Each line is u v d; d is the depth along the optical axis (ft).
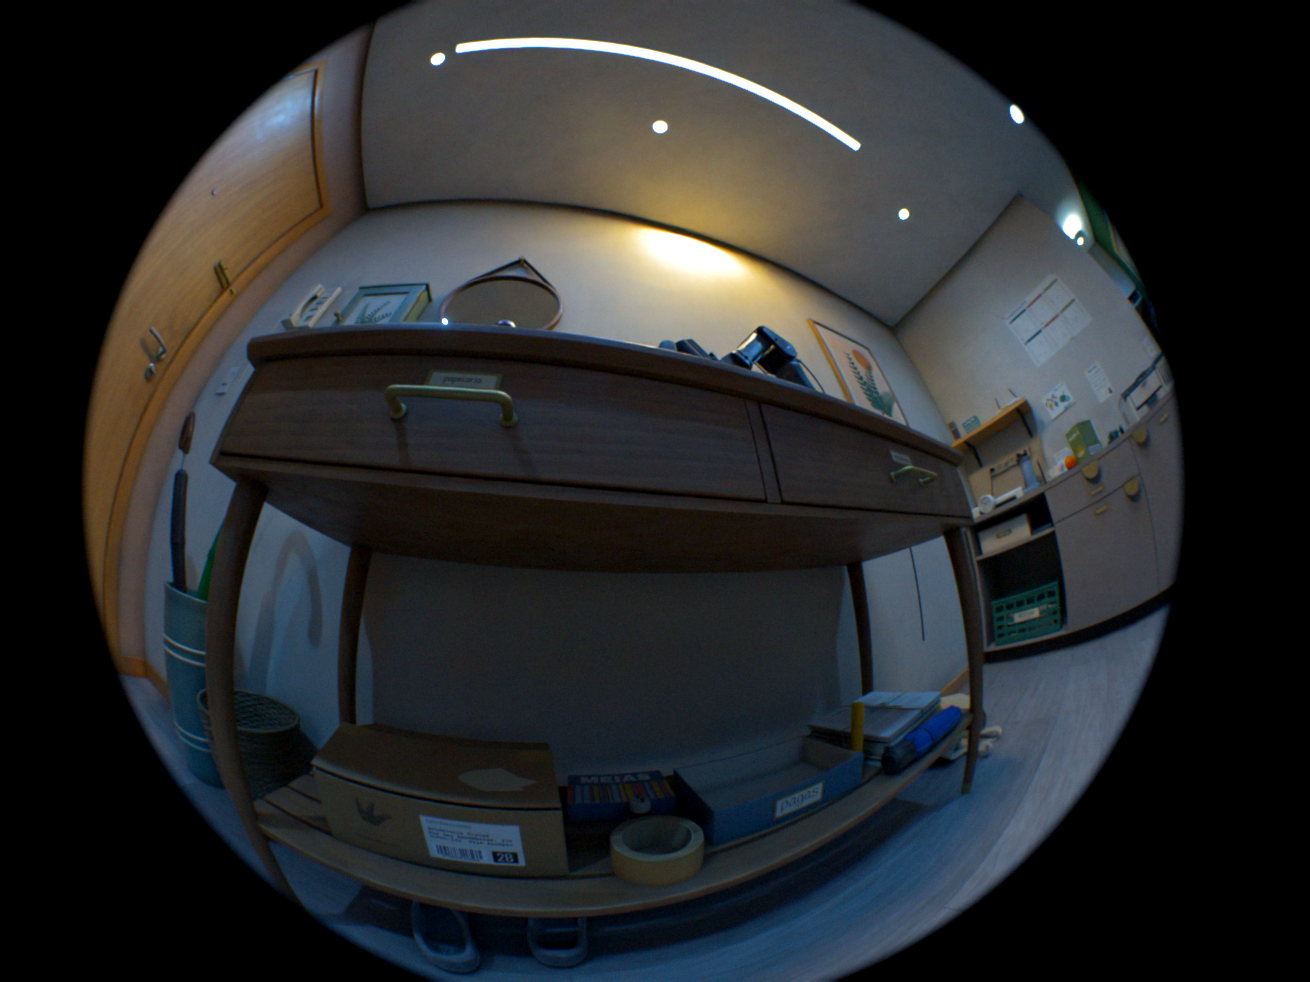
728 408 1.068
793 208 3.973
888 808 0.976
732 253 4.915
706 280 4.024
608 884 0.482
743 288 4.255
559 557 1.494
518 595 1.824
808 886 0.547
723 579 2.219
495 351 0.886
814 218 4.071
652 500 0.857
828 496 1.039
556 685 1.657
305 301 1.993
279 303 2.064
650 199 4.124
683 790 1.045
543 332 0.906
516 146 2.939
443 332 0.821
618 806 0.969
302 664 1.165
